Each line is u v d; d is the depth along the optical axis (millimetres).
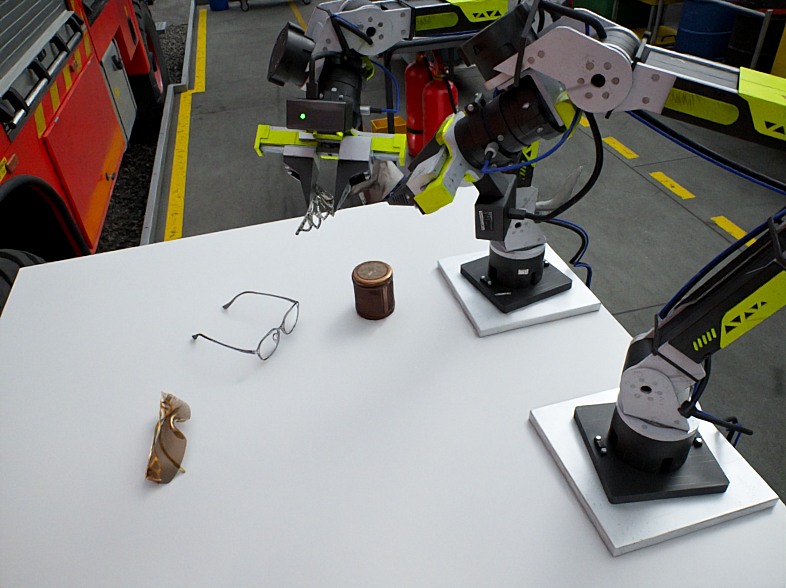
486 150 572
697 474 713
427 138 2683
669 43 4561
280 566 683
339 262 1172
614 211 2905
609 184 3125
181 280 1152
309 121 661
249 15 6778
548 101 543
